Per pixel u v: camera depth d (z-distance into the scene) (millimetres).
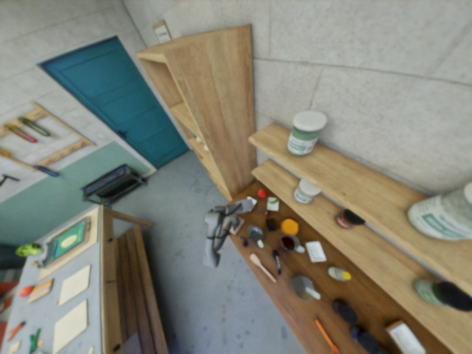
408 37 207
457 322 338
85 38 1314
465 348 308
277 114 569
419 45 203
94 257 1077
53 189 1972
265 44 421
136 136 2310
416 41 203
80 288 938
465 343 313
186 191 2424
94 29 1312
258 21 392
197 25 626
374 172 375
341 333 600
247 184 1244
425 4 176
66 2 1112
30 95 1321
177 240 1908
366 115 323
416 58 214
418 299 383
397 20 206
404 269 430
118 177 2266
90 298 897
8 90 1212
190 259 1725
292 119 521
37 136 1537
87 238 1171
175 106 1028
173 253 1809
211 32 543
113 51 1540
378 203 324
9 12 969
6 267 1916
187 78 408
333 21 268
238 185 1139
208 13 525
